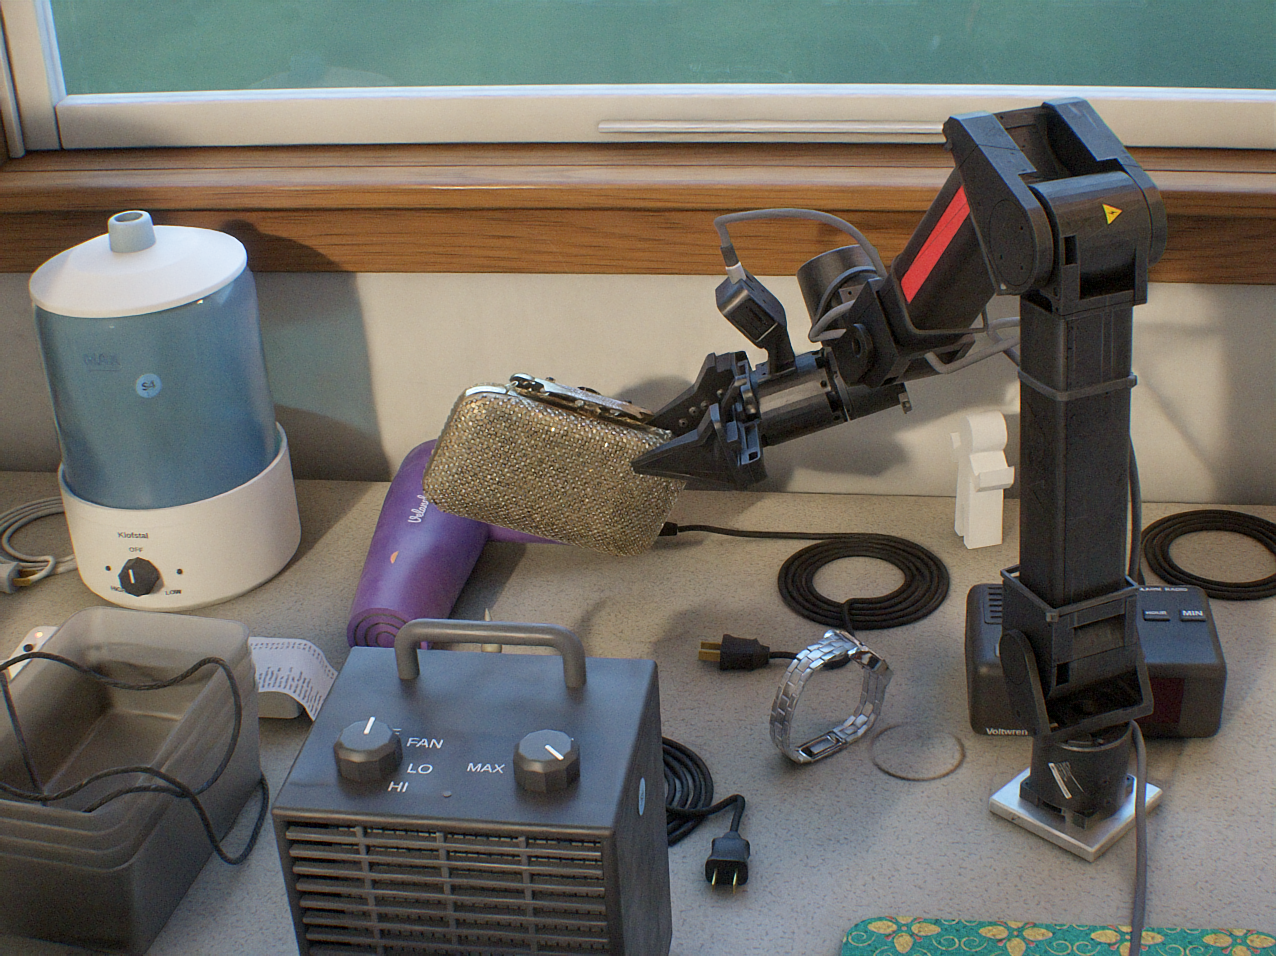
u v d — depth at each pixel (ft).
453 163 4.856
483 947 2.963
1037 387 3.433
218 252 4.514
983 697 3.994
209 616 4.660
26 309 5.246
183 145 5.090
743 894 3.651
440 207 4.760
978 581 4.633
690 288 4.922
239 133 5.049
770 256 4.796
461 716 3.084
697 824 3.838
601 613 4.590
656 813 3.241
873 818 3.838
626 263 4.863
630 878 2.966
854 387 4.285
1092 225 3.251
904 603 4.530
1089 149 3.369
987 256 3.408
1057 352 3.351
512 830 2.830
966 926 3.510
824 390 4.293
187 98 5.048
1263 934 3.431
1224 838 3.709
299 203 4.801
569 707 3.093
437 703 3.120
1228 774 3.893
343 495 5.193
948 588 4.594
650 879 3.190
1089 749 3.636
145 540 4.562
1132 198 3.283
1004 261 3.350
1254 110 4.613
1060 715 3.688
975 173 3.381
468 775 2.941
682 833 3.806
